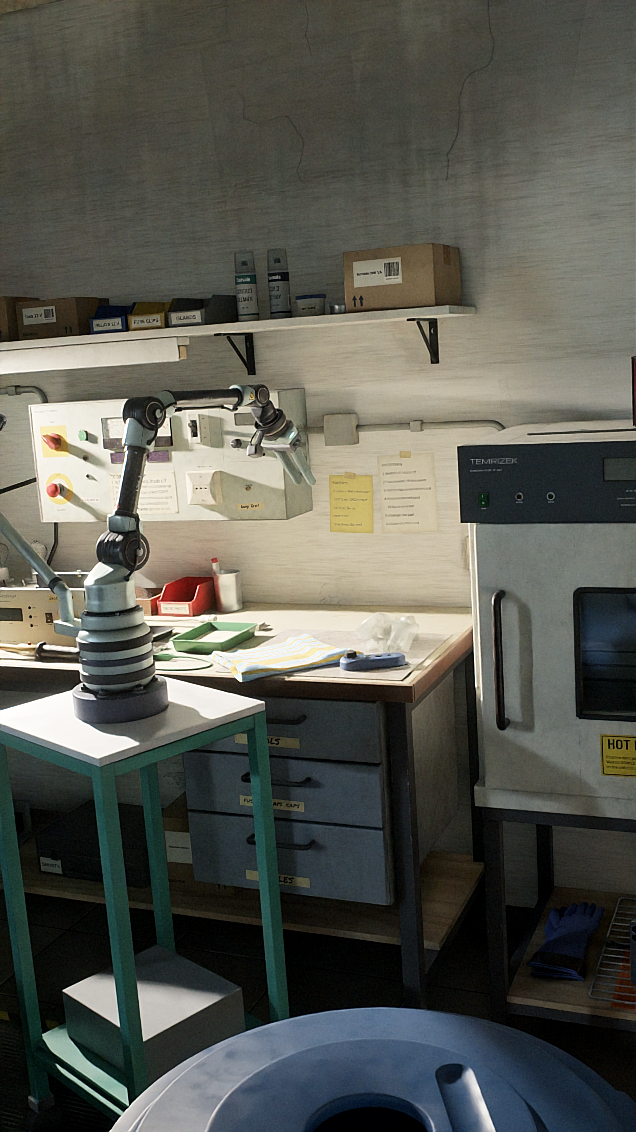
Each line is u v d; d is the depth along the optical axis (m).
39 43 3.082
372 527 2.984
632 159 2.582
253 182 2.930
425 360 2.851
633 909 2.780
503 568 2.236
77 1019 2.260
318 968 2.933
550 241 2.684
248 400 2.337
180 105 2.964
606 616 2.682
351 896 2.423
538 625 2.232
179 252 3.045
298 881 2.465
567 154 2.632
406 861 2.394
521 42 2.622
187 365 3.100
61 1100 2.453
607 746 2.226
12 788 3.614
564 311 2.702
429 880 2.894
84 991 2.275
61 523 3.352
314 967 2.939
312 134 2.848
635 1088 2.370
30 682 2.680
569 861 2.961
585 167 2.623
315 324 2.688
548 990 2.457
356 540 3.013
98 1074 2.169
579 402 2.730
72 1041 2.283
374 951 2.995
